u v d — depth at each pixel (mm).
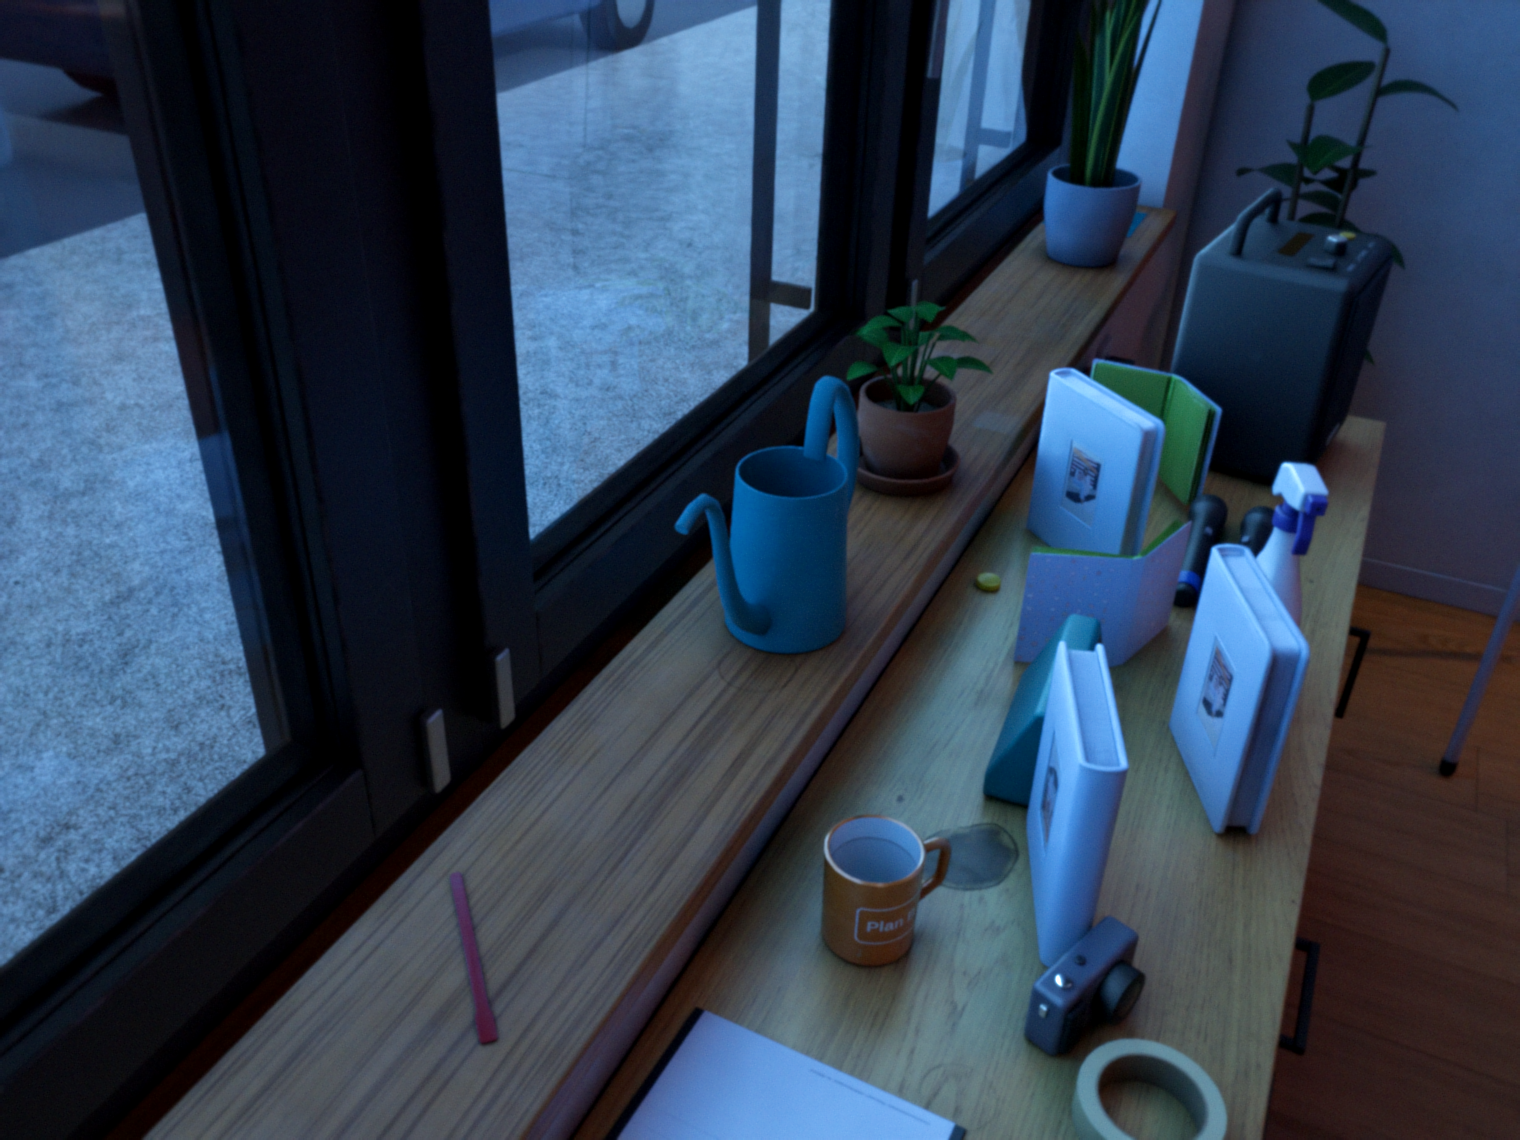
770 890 1179
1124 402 1556
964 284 2209
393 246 857
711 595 1345
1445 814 2480
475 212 889
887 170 1604
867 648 1277
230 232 745
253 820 886
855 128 1562
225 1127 827
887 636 1331
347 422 825
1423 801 2508
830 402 1235
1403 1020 2078
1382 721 2710
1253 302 1741
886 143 1577
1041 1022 1029
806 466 1274
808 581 1224
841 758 1333
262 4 686
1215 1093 981
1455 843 2415
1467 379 2841
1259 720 1187
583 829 1055
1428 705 2759
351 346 811
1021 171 2258
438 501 971
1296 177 2517
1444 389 2870
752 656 1258
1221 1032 1065
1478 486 2934
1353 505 1807
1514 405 2826
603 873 1015
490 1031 888
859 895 1064
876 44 1505
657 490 1283
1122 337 2467
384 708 937
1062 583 1424
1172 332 3061
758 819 1097
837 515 1211
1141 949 1134
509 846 1037
